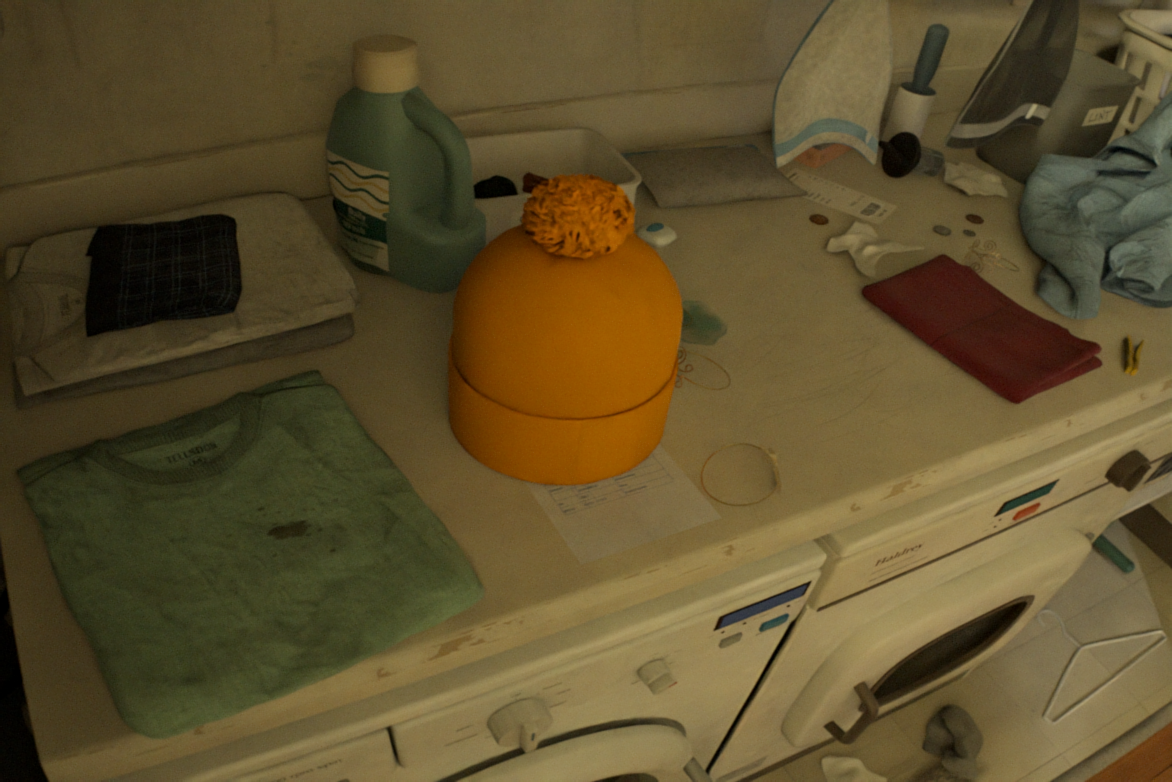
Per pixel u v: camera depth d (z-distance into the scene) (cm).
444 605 64.6
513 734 72.4
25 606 62.8
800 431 85.0
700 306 98.1
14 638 137.8
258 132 99.5
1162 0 141.0
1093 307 101.7
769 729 121.0
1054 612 178.4
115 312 80.0
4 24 77.5
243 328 81.9
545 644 71.7
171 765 60.6
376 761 70.0
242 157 98.8
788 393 88.9
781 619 85.9
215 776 61.0
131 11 82.9
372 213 90.1
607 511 75.6
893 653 105.2
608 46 111.8
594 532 73.8
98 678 59.4
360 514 70.5
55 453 74.1
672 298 70.7
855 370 92.6
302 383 81.4
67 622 62.3
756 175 113.1
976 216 119.9
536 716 72.2
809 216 115.1
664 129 123.5
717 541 74.3
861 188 122.5
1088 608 180.6
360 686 62.8
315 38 94.3
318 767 66.2
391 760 71.2
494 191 106.7
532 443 73.2
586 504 75.9
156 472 72.7
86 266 88.6
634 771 90.1
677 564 72.6
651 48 114.9
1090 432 97.2
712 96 122.8
